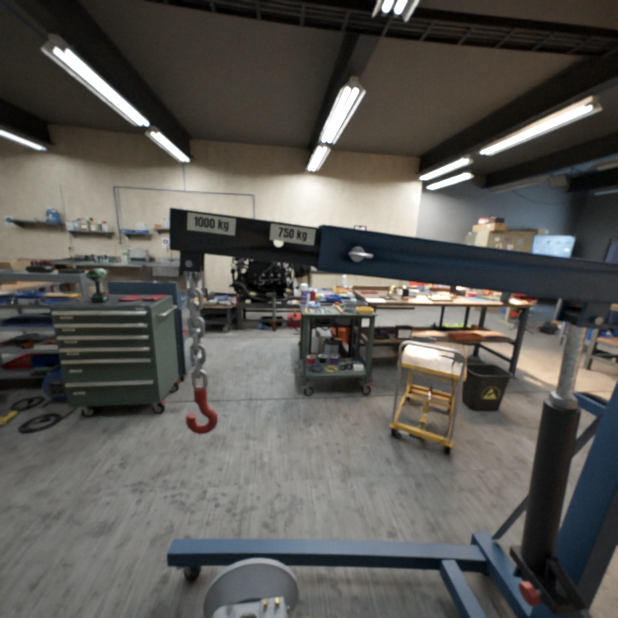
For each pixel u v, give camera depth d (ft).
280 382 10.009
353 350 12.253
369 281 20.819
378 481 6.021
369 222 21.692
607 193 25.600
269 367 11.138
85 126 17.909
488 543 4.301
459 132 16.175
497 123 13.800
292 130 16.739
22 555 4.557
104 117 16.314
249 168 19.812
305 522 5.099
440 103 13.013
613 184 23.400
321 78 11.334
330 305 9.538
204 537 4.803
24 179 18.510
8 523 5.030
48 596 4.071
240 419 7.885
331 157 20.261
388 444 7.133
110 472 6.031
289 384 9.896
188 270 1.802
